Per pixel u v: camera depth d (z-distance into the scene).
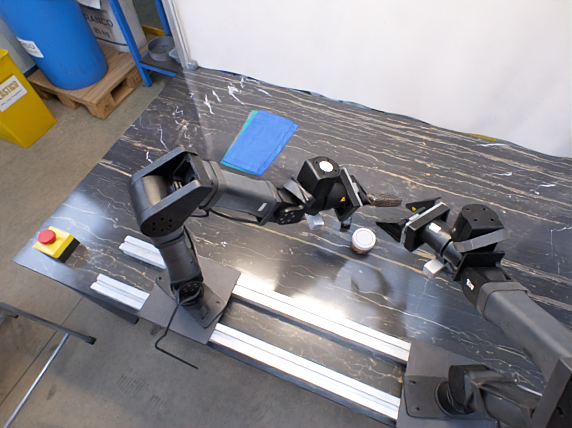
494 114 1.076
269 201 0.605
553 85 0.941
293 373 0.728
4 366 1.457
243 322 0.825
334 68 1.147
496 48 0.911
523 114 1.042
